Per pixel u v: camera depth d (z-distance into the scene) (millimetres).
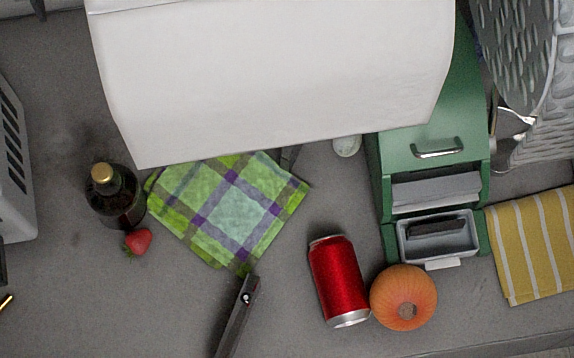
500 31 1228
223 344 1722
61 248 1833
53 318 1809
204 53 1060
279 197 1838
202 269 1826
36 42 1907
